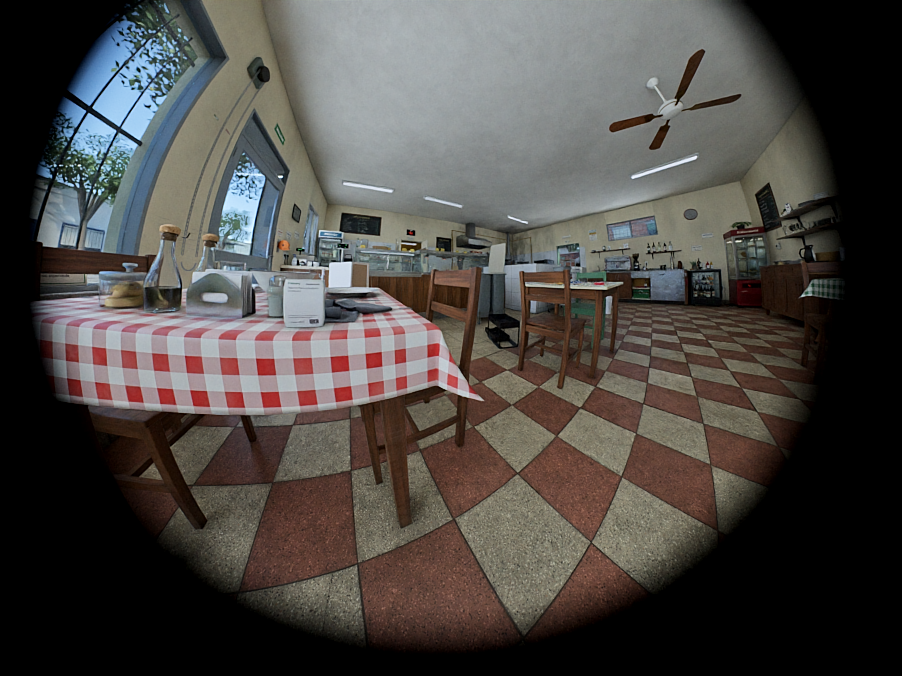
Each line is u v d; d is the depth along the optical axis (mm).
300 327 202
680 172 1673
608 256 3793
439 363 252
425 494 317
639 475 211
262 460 297
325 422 581
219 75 412
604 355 1120
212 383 103
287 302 195
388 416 253
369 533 181
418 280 2840
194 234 591
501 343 1729
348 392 184
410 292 2757
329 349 185
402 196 4144
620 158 1923
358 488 311
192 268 552
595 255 4441
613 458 312
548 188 3352
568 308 881
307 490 258
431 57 1033
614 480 236
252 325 172
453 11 644
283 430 461
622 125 1033
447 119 1816
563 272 911
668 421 341
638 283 3242
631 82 825
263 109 923
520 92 1324
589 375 885
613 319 1192
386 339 223
